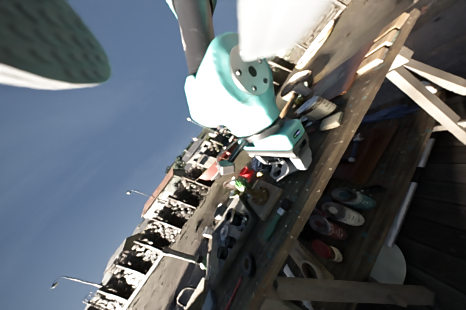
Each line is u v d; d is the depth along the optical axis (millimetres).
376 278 494
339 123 382
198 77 92
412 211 529
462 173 483
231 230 566
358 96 392
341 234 504
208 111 122
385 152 577
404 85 440
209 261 565
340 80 542
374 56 411
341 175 659
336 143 349
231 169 146
